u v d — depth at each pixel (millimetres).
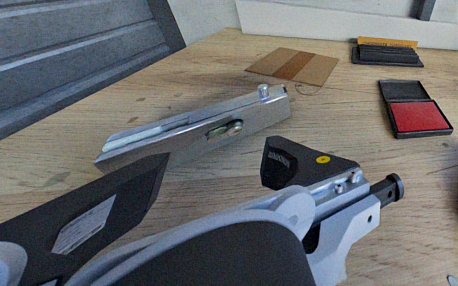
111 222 68
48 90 323
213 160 198
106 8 390
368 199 80
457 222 181
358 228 70
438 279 145
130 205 74
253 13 472
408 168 224
